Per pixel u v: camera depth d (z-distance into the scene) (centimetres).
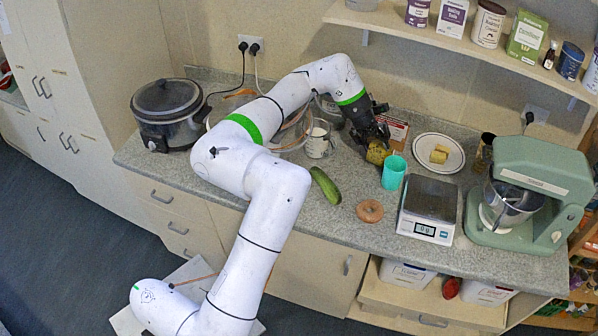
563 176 70.8
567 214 76.2
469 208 101.1
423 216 98.7
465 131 123.2
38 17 89.8
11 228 196.7
